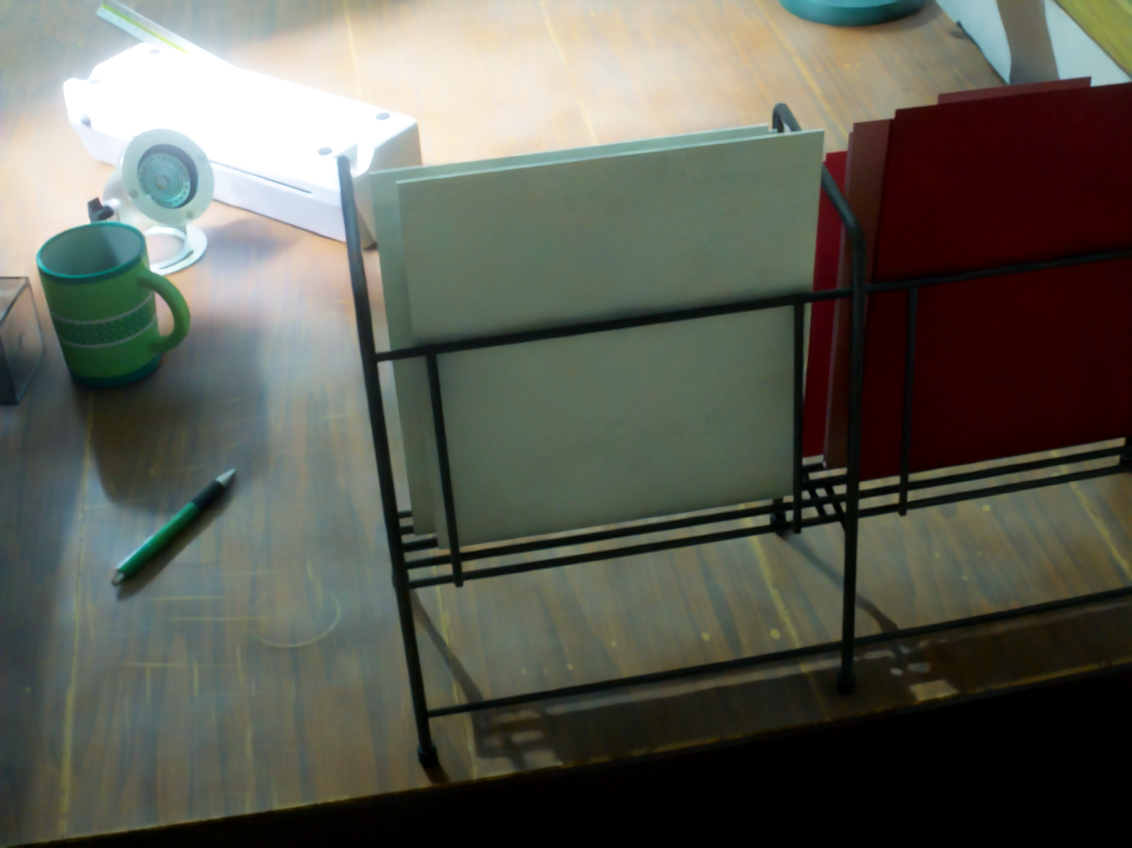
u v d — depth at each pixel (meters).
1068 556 1.280
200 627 1.229
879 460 1.134
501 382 1.014
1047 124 0.980
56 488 1.362
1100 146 0.999
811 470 1.207
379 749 1.130
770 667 1.191
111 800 1.090
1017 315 1.075
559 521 1.098
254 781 1.106
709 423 1.073
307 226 1.680
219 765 1.117
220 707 1.162
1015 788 1.268
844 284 1.104
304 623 1.232
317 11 2.140
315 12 2.138
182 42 2.028
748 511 1.120
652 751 1.130
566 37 2.058
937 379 1.096
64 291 1.425
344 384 1.479
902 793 1.243
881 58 1.996
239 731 1.143
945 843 1.280
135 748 1.129
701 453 1.088
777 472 1.114
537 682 1.182
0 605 1.246
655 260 0.982
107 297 1.432
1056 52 1.883
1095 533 1.301
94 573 1.277
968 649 1.201
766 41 2.039
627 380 1.035
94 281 1.421
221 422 1.435
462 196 0.925
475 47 2.040
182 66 1.789
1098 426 1.163
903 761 1.215
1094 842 1.320
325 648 1.211
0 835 1.063
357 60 2.018
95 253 1.500
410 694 1.173
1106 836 1.320
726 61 1.995
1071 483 1.351
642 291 0.994
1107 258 1.048
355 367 1.500
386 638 1.219
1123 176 1.019
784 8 2.114
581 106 1.908
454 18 2.112
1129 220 1.043
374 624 1.232
